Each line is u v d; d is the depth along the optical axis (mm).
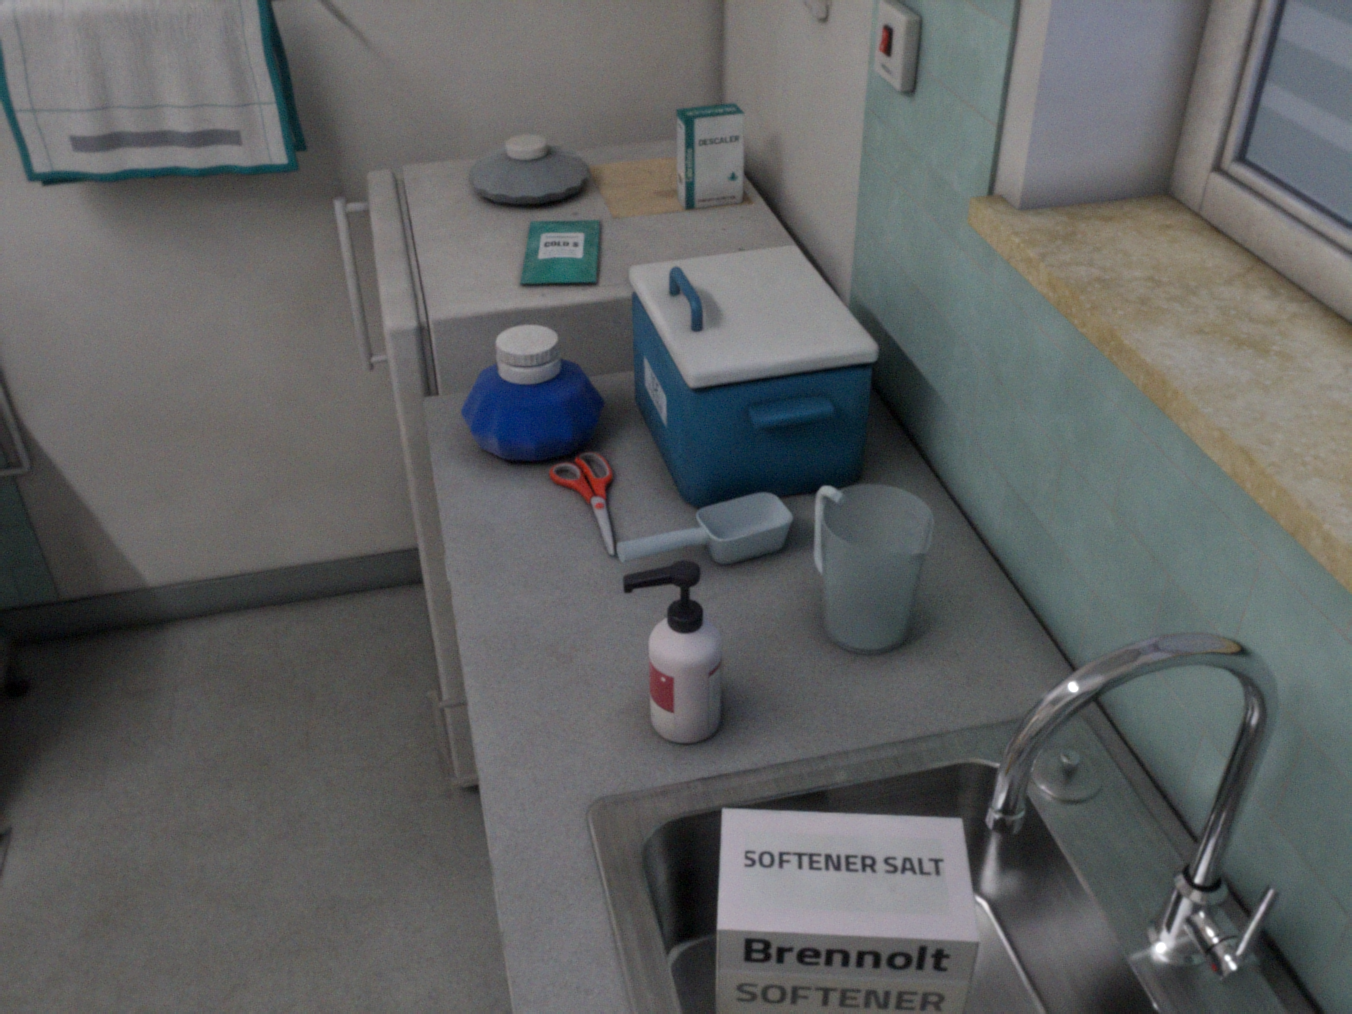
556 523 1556
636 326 1681
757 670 1345
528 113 2354
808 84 1929
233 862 2273
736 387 1485
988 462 1485
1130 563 1210
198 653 2715
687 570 1170
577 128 2392
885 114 1636
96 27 2003
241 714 2568
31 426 2478
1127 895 1110
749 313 1569
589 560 1497
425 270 1920
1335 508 911
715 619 1411
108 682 2646
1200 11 1259
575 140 2404
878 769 1229
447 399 1792
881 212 1698
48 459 2526
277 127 2149
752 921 986
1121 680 840
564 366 1666
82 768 2456
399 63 2250
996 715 1289
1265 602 1019
